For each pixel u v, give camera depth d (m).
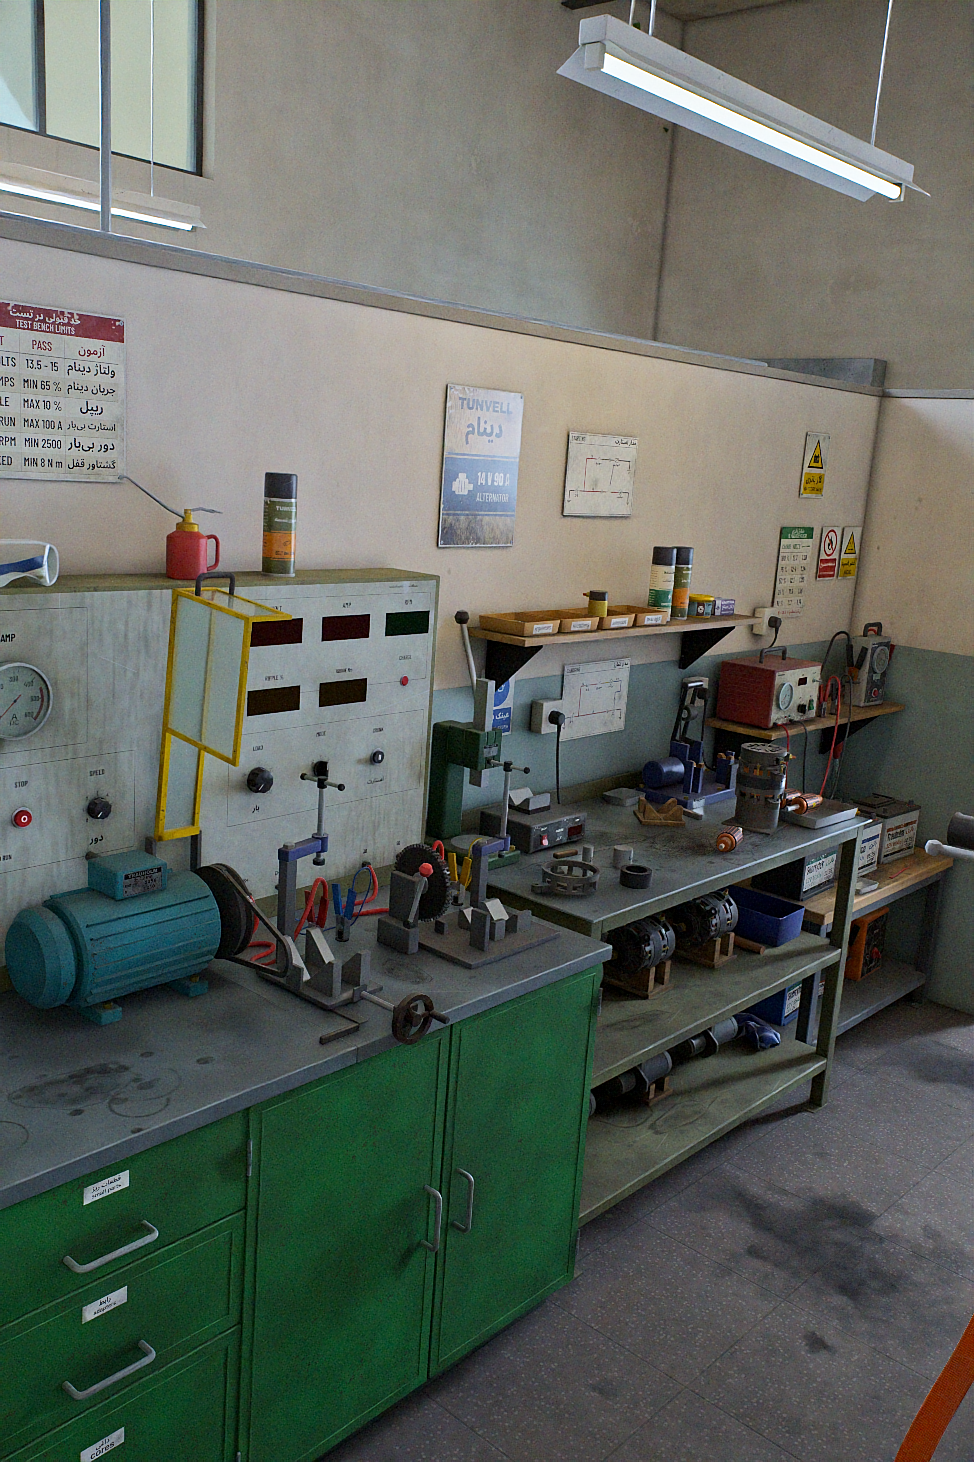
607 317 7.099
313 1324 2.149
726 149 7.010
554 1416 2.487
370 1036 2.108
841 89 6.544
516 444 3.107
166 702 2.243
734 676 3.927
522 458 3.142
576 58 2.291
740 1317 2.813
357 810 2.720
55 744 2.158
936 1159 3.528
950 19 6.154
